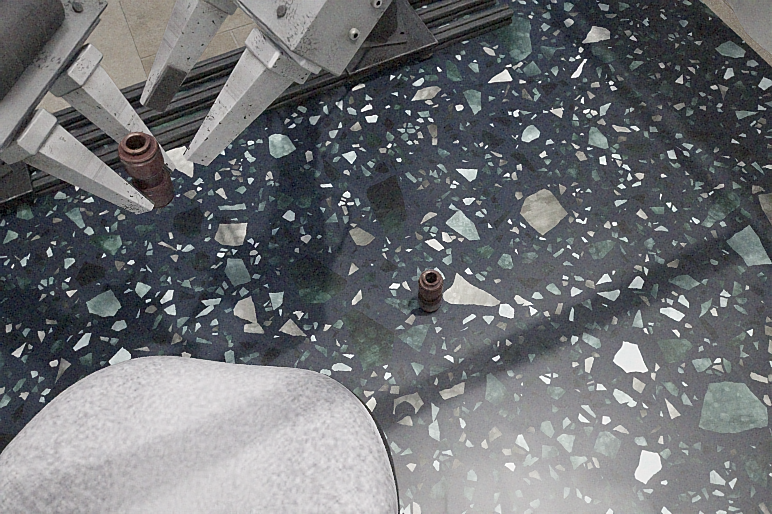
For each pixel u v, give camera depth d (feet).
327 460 1.506
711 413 2.123
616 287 2.352
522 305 2.325
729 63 2.872
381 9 1.215
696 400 2.145
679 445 2.076
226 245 2.472
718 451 2.064
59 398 1.622
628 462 2.054
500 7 2.976
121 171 2.653
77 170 1.291
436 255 2.432
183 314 2.336
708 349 2.230
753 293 2.329
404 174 2.614
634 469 2.044
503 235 2.467
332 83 2.823
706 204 2.516
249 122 1.324
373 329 2.293
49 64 1.228
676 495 2.003
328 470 1.490
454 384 2.190
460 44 2.960
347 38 1.211
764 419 2.110
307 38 1.151
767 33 2.863
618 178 2.583
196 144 1.315
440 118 2.751
